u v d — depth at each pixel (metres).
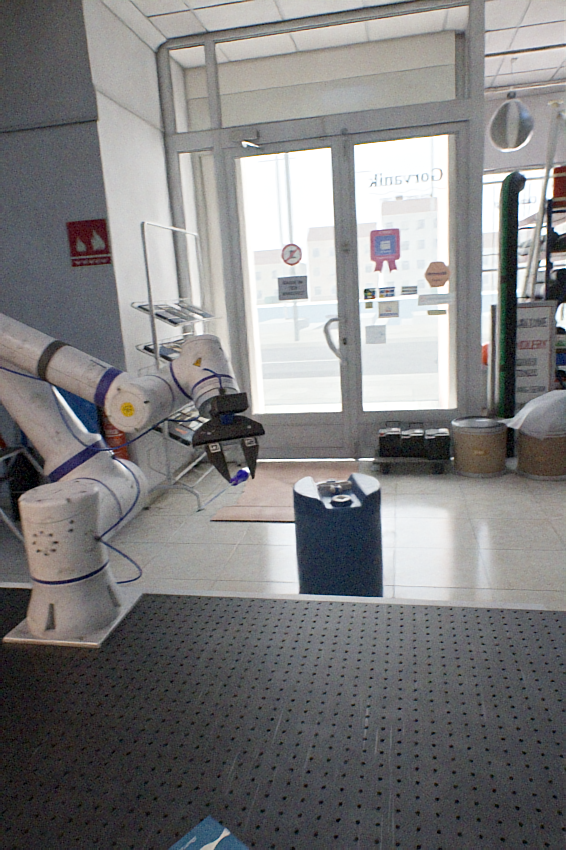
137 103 4.285
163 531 3.819
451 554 3.235
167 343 4.419
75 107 3.711
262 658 1.144
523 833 0.749
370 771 0.861
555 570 2.986
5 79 3.752
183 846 0.754
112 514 1.339
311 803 0.814
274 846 0.756
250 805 0.817
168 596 1.408
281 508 4.070
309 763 0.883
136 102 4.268
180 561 3.367
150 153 4.492
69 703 1.051
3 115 3.806
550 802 0.791
